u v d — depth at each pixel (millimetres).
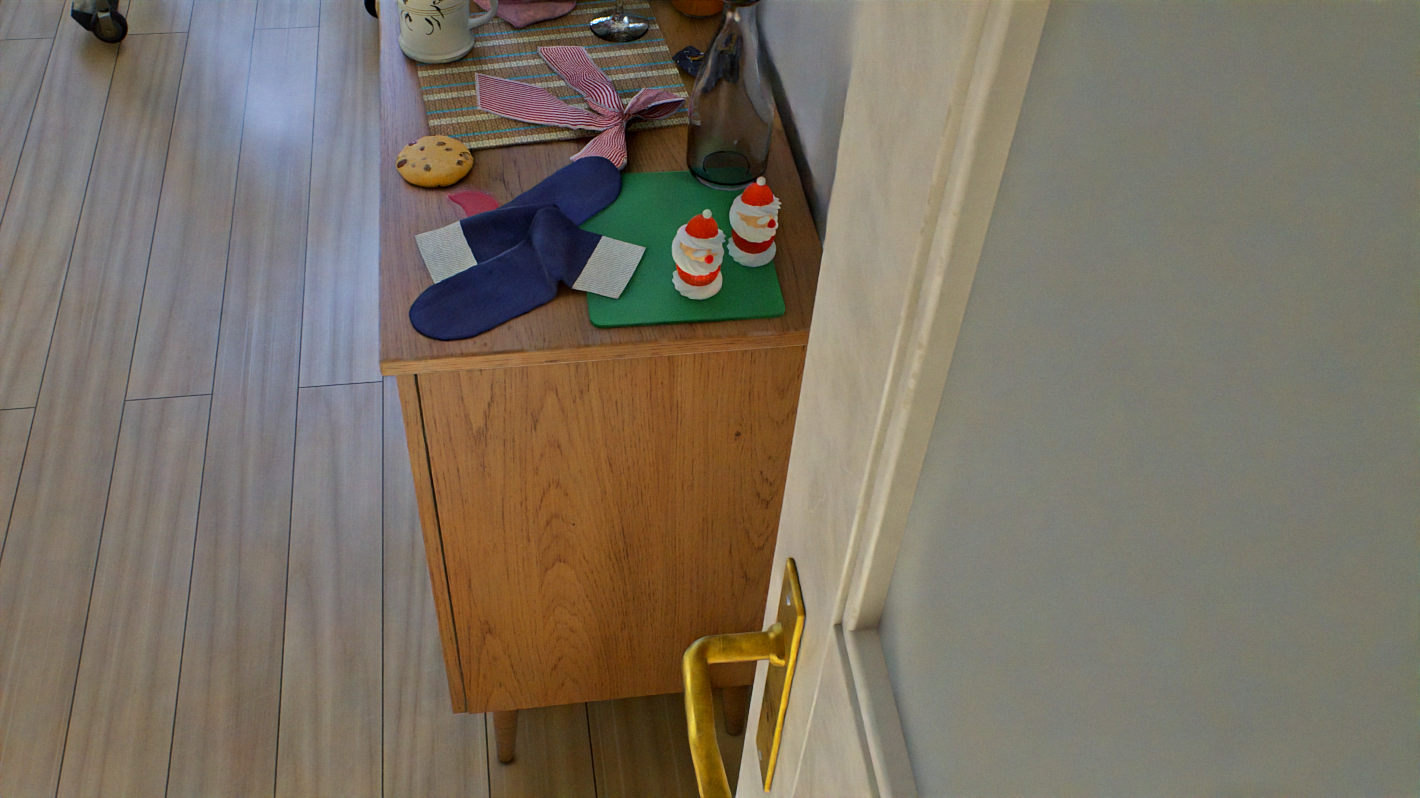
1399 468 245
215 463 2205
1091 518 385
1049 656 423
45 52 2961
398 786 1840
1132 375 353
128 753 1857
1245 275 294
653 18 1585
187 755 1858
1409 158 238
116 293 2462
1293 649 283
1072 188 385
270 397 2307
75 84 2886
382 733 1892
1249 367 295
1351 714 264
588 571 1499
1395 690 250
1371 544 255
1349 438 260
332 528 2127
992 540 471
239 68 2950
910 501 571
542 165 1395
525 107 1449
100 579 2045
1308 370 272
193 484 2175
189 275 2502
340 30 3065
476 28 1556
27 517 2117
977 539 487
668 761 1881
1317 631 274
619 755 1884
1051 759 426
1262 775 299
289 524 2129
